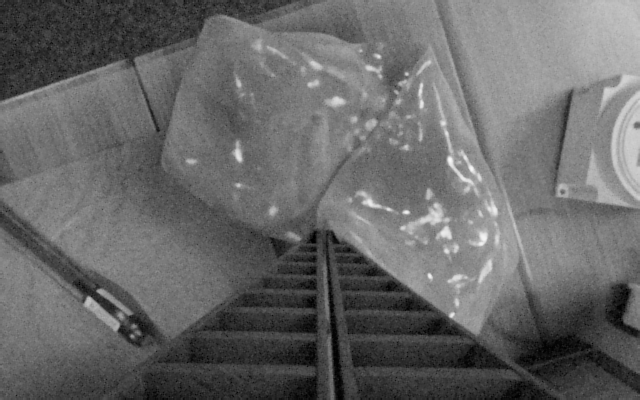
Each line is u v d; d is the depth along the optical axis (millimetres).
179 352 59
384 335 63
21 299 173
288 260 105
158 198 171
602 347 182
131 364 176
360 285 89
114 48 1031
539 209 176
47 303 173
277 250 175
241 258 174
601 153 149
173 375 51
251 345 61
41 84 1034
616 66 173
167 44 1033
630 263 179
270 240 173
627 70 173
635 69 173
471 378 52
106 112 169
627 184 145
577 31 171
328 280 103
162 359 55
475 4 169
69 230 171
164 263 173
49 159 170
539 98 173
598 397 144
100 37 1029
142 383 51
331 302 84
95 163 169
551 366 169
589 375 157
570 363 167
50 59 1030
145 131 170
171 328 175
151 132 170
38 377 176
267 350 61
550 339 181
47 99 168
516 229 177
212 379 51
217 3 1029
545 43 171
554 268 178
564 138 173
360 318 70
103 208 171
